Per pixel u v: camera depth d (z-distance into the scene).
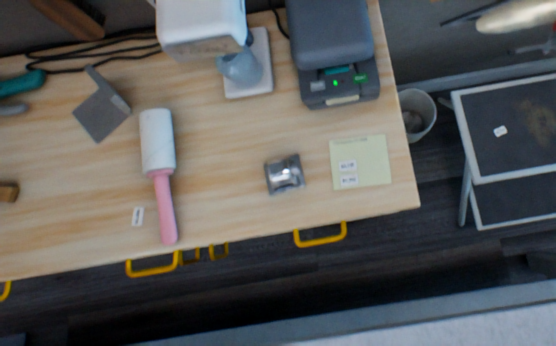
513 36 1.282
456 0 0.995
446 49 1.291
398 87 1.553
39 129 0.806
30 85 0.815
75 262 0.725
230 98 0.794
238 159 0.766
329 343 0.705
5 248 0.739
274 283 1.481
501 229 1.496
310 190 0.742
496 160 1.126
